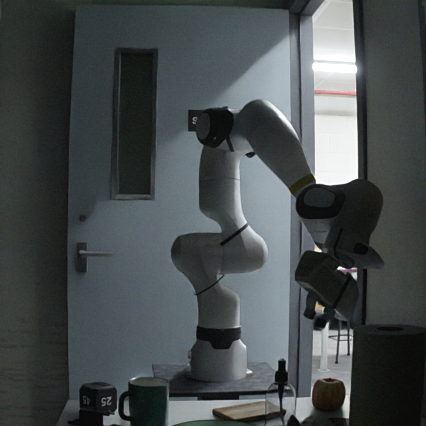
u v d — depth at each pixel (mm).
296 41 2653
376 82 1597
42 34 2649
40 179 2638
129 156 2676
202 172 1680
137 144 2680
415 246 1352
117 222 2537
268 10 2594
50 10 2654
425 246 1298
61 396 2628
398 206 1455
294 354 2625
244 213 2570
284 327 2572
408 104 1388
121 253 2536
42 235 2635
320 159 7380
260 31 2590
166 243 2548
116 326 2529
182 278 2549
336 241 1259
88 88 2540
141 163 2680
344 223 1275
